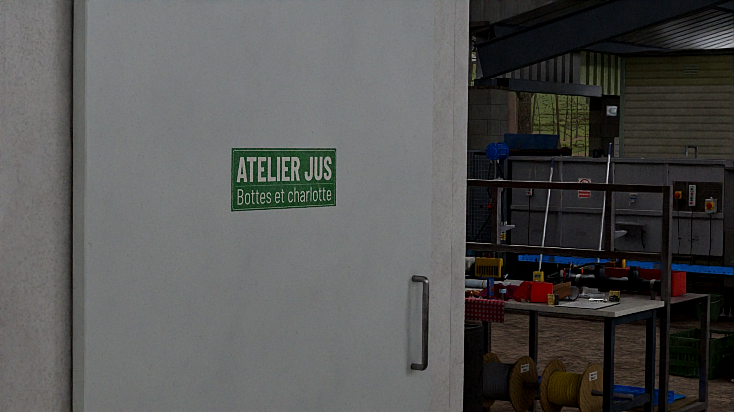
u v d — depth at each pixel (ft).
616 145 70.230
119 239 11.983
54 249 11.664
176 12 12.456
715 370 34.027
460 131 16.870
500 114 60.663
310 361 14.246
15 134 11.280
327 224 14.397
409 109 15.559
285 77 13.750
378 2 14.997
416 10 15.602
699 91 58.900
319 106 14.215
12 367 11.340
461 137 16.894
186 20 12.565
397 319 15.514
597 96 68.300
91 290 11.737
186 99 12.604
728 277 46.104
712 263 58.818
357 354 14.914
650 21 56.049
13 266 11.312
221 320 13.102
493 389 24.594
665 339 24.250
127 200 12.044
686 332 35.600
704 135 58.838
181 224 12.610
